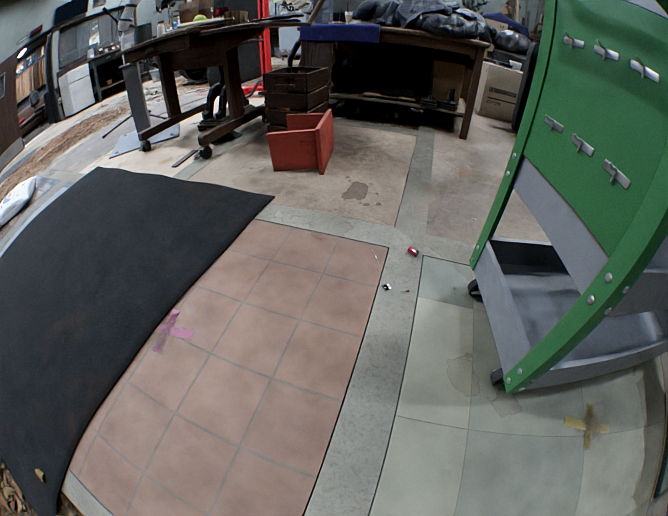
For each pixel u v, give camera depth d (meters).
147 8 3.665
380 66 1.883
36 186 1.205
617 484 0.254
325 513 0.346
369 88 1.872
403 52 1.764
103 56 3.002
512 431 0.441
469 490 0.365
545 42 0.319
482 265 0.618
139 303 0.624
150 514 0.280
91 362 0.485
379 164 1.235
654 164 0.166
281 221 0.907
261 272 0.742
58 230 0.842
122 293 0.644
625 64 0.167
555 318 0.554
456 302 0.686
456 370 0.550
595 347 0.486
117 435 0.386
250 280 0.719
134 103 1.384
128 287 0.662
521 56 2.361
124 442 0.380
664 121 0.133
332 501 0.363
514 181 0.496
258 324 0.624
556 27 0.280
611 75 0.201
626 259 0.217
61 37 3.276
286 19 1.021
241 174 1.143
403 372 0.564
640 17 0.084
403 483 0.387
